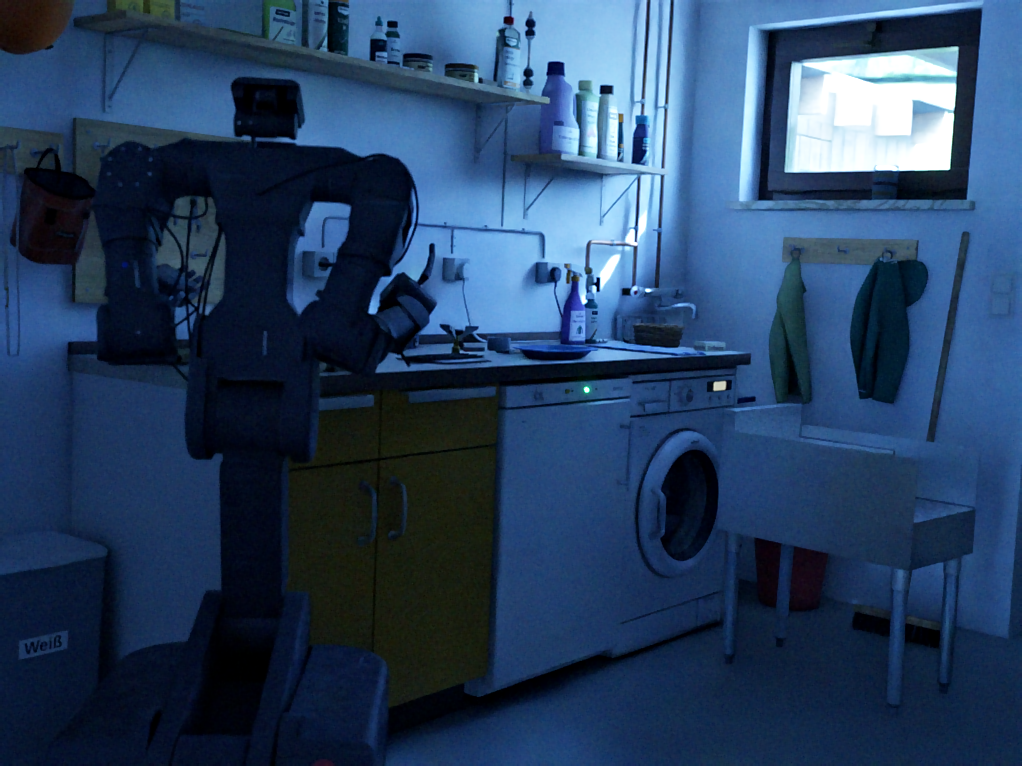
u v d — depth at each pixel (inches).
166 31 112.74
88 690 108.99
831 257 175.90
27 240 106.93
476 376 119.85
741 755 119.46
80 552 106.88
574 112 159.41
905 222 169.52
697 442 150.72
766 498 141.06
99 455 112.31
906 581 130.48
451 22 148.80
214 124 124.78
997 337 162.31
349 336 87.05
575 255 171.04
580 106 160.22
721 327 188.45
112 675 90.32
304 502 106.20
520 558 128.16
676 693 135.99
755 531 142.25
